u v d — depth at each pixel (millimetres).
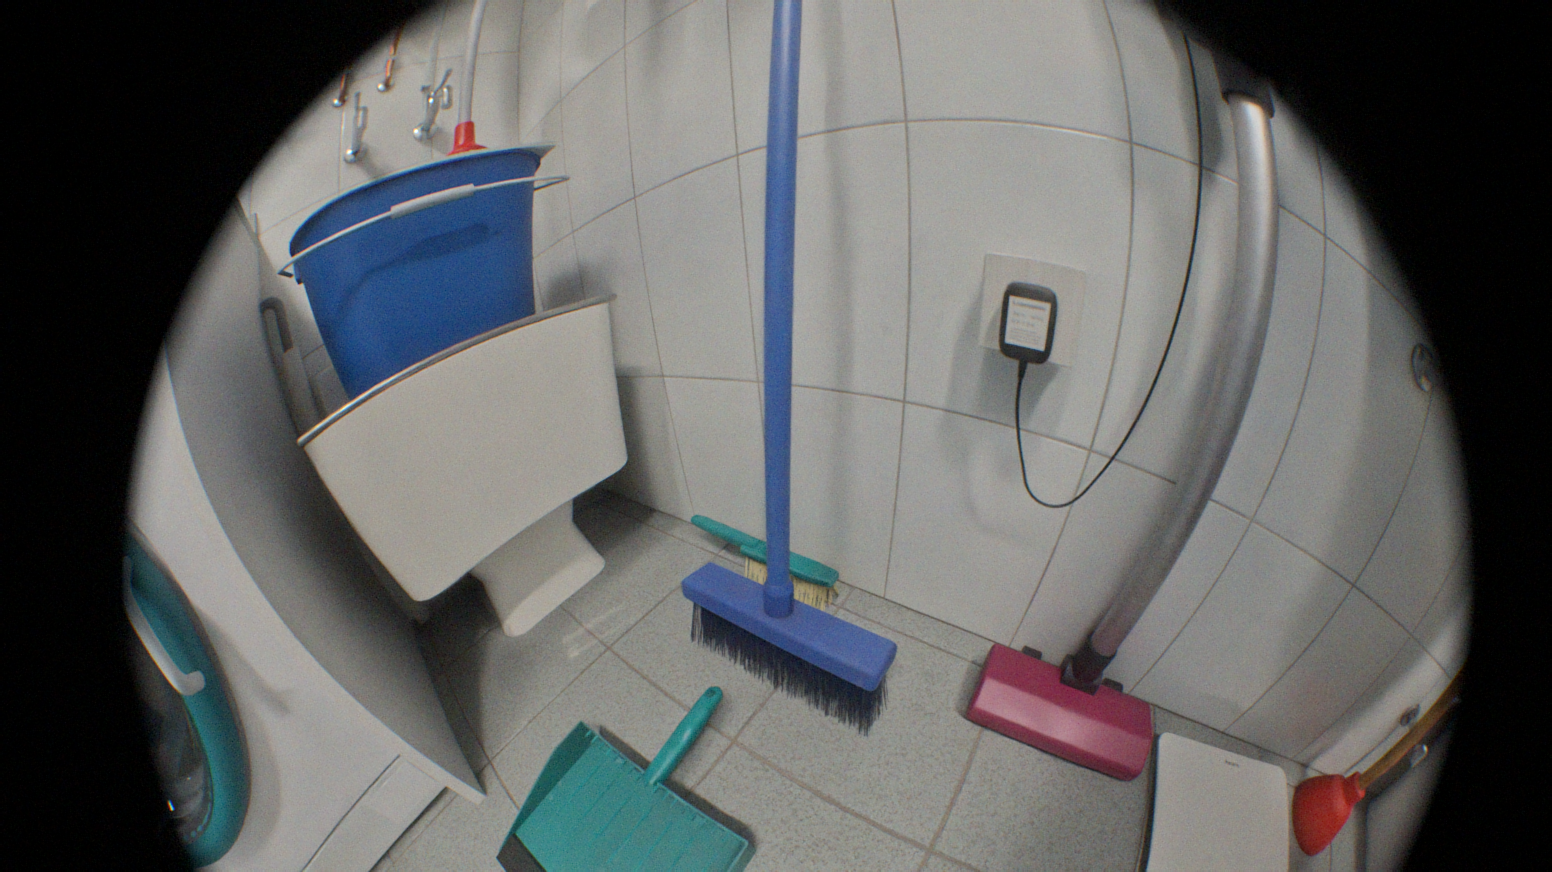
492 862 286
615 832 336
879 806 360
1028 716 370
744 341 448
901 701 455
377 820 234
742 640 479
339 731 201
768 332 268
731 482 628
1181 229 128
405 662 404
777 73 133
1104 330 230
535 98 255
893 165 229
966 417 360
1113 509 315
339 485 212
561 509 567
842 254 317
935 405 372
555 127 304
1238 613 258
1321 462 127
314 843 136
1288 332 104
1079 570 375
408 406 252
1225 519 234
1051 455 328
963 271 271
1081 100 97
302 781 144
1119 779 328
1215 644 292
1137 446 267
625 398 653
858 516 522
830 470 503
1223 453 168
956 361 330
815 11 110
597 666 513
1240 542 230
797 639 399
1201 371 189
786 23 96
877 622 554
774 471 333
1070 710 355
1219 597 270
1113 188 144
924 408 381
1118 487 300
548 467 445
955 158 199
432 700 419
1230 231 95
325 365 278
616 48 172
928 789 368
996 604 472
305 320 198
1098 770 329
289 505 197
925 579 519
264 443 145
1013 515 391
